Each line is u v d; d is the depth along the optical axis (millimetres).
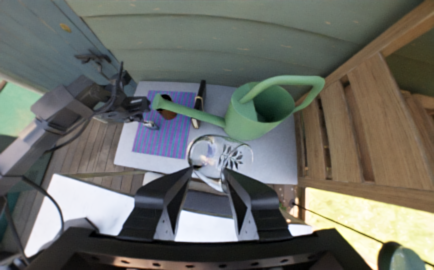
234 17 292
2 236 1048
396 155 204
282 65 427
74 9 273
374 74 249
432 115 399
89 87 183
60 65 490
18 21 295
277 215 60
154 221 55
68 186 395
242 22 302
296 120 579
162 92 542
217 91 550
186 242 50
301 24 275
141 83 558
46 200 377
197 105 405
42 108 157
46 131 153
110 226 367
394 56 297
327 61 365
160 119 508
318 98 470
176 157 469
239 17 286
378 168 232
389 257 328
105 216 375
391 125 215
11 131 1093
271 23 293
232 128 408
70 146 1353
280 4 244
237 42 363
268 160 476
